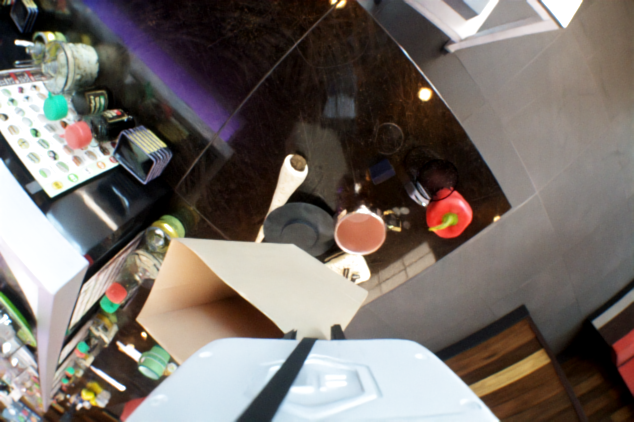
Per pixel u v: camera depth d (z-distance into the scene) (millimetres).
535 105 947
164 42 407
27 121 328
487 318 1506
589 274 1255
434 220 417
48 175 322
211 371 73
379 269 548
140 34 404
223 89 434
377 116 419
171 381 64
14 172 281
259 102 436
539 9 335
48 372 554
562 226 1158
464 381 1369
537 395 945
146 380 1066
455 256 1333
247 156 481
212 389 61
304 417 50
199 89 438
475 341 1516
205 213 549
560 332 1511
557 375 933
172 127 476
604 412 951
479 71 942
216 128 466
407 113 410
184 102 452
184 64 422
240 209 531
